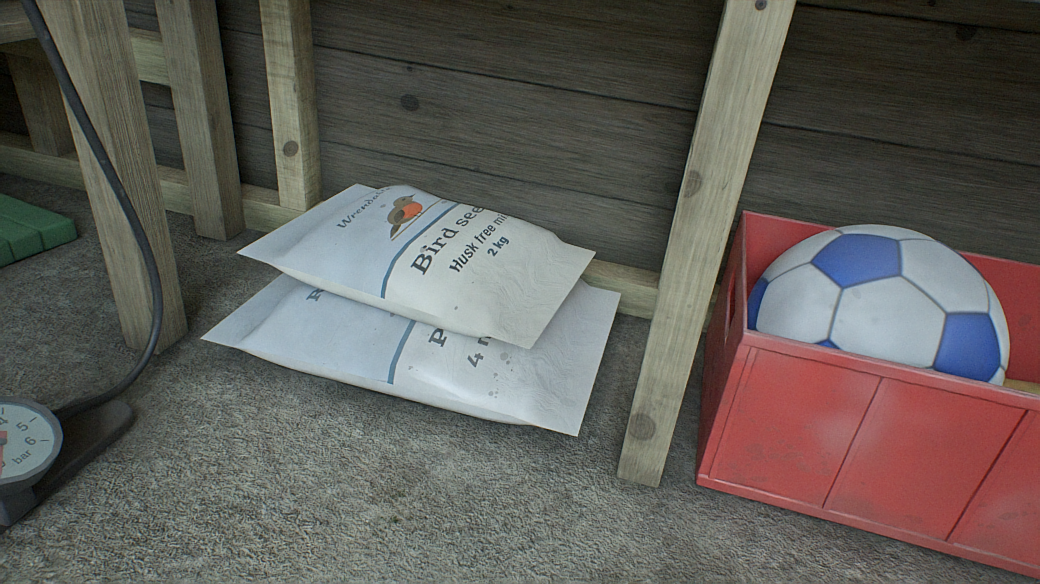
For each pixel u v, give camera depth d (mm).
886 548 579
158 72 814
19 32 729
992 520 553
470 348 648
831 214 774
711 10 707
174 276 691
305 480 576
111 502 539
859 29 682
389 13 797
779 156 759
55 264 821
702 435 634
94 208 622
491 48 785
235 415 633
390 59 826
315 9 818
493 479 597
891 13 670
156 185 641
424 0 779
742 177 456
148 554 504
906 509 569
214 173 859
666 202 818
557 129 810
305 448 607
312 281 655
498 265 659
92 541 509
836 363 518
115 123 582
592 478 610
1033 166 703
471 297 617
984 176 716
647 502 593
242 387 667
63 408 604
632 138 791
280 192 903
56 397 632
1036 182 707
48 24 541
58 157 975
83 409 585
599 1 731
